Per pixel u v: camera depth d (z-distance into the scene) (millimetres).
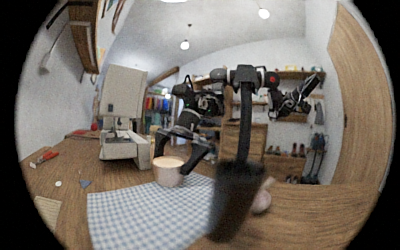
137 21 1045
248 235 69
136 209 99
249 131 510
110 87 171
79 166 113
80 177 85
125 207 92
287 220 70
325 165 682
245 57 1944
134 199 122
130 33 1323
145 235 55
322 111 908
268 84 478
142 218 85
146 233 60
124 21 892
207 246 57
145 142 266
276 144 1546
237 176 65
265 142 1584
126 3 381
